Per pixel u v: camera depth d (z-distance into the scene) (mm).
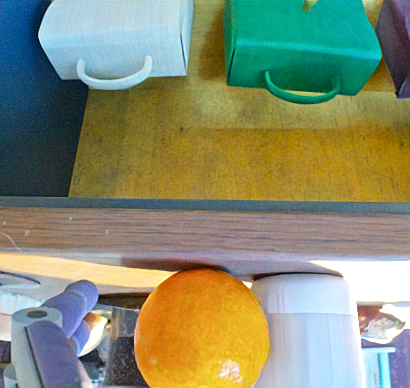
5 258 202
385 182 577
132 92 668
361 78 444
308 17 424
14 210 201
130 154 611
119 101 660
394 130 619
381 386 2160
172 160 605
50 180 516
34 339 98
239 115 640
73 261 203
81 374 84
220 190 579
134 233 193
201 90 666
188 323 166
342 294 206
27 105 445
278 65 429
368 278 227
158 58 430
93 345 476
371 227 192
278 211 199
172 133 628
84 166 603
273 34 406
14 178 419
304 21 420
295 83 457
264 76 432
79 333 163
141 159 607
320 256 186
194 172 594
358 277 224
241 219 195
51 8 421
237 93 661
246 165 597
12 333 110
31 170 460
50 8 422
